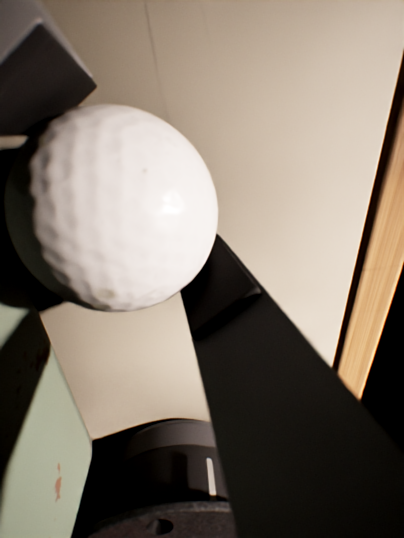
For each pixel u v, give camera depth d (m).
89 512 0.154
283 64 0.067
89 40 0.062
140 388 0.115
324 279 0.097
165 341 0.104
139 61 0.064
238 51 0.065
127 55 0.064
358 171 0.080
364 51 0.067
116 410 0.120
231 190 0.080
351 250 0.092
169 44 0.063
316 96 0.070
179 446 0.112
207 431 0.121
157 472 0.105
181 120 0.070
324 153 0.077
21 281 0.068
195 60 0.065
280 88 0.069
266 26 0.063
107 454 0.135
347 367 0.118
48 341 0.079
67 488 0.080
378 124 0.074
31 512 0.063
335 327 0.107
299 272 0.094
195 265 0.050
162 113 0.069
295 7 0.062
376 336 0.110
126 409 0.120
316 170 0.079
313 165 0.078
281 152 0.076
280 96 0.070
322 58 0.067
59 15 0.060
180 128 0.071
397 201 0.084
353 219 0.087
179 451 0.111
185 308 0.057
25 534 0.060
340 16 0.063
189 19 0.061
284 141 0.075
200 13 0.061
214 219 0.051
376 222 0.087
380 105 0.072
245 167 0.077
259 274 0.094
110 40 0.062
